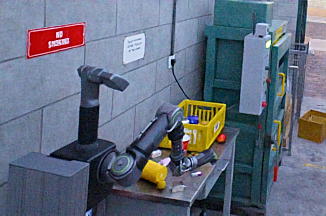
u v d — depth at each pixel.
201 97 3.293
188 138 2.178
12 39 1.344
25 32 1.393
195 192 1.833
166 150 2.227
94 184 1.362
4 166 1.381
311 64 8.593
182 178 1.945
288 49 3.652
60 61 1.573
